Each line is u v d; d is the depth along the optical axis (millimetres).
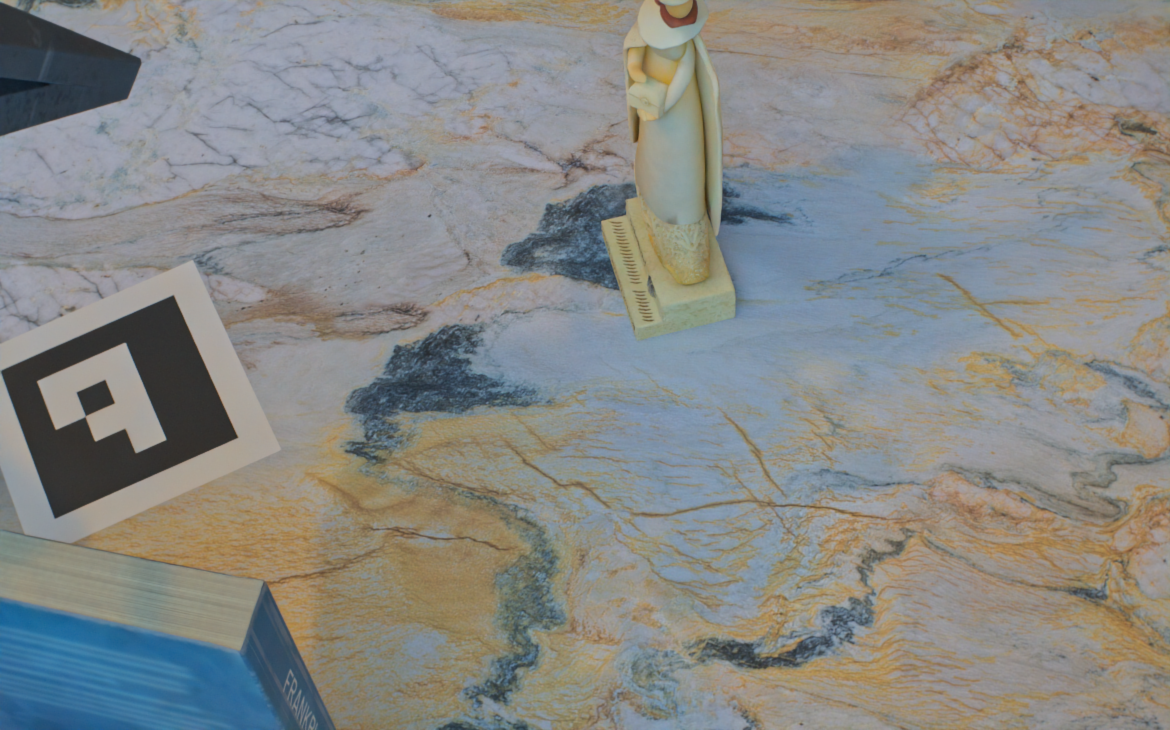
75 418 687
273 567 649
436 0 792
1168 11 767
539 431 673
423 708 617
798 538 643
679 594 635
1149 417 661
